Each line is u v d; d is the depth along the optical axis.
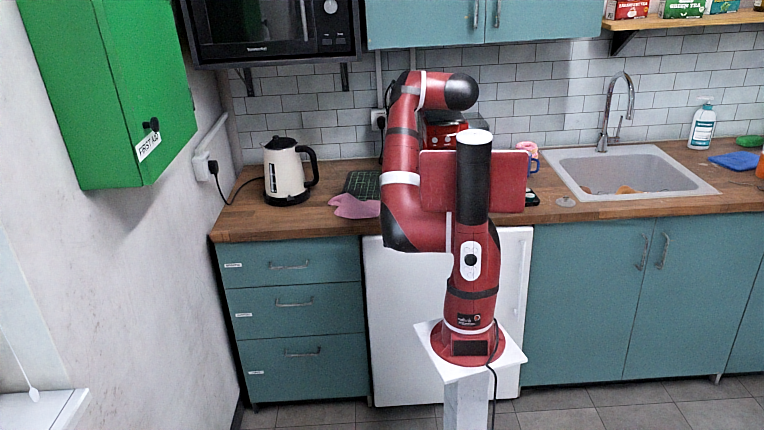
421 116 1.974
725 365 2.192
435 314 1.980
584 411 2.179
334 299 1.961
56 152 1.044
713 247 1.918
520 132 2.312
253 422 2.208
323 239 1.841
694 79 2.232
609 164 2.245
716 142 2.308
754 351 2.162
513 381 2.154
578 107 2.270
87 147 1.076
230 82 2.165
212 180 2.029
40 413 1.001
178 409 1.572
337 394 2.185
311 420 2.203
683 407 2.173
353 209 1.868
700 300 2.029
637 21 1.951
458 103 1.487
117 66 1.007
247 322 1.995
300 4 1.630
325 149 2.315
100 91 1.025
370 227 1.803
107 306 1.202
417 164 1.444
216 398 1.924
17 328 0.978
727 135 2.356
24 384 1.041
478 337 1.399
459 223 1.291
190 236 1.757
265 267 1.885
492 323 1.427
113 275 1.238
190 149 1.806
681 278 1.977
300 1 1.624
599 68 2.196
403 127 1.439
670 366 2.183
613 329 2.079
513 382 2.157
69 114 1.044
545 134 2.321
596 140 2.343
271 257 1.867
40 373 1.030
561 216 1.811
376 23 1.773
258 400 2.184
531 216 1.807
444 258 1.866
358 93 2.206
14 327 0.976
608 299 2.010
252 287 1.926
